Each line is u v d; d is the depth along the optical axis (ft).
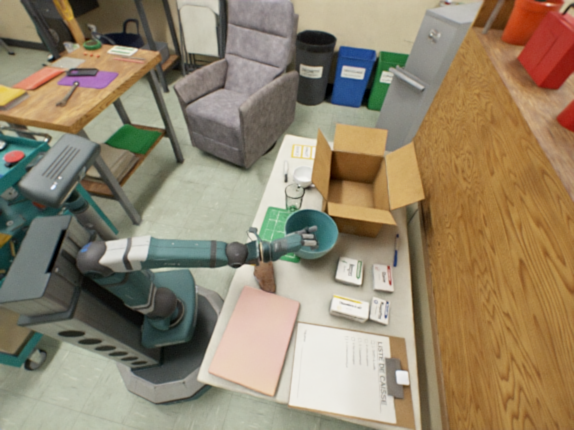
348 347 2.578
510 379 1.742
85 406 4.221
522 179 1.983
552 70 2.288
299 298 2.864
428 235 3.351
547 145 1.881
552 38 2.343
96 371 4.511
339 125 3.553
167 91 9.914
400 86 6.427
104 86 4.677
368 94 10.159
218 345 2.557
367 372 2.455
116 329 2.785
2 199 4.538
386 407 2.300
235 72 7.224
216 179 7.336
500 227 2.112
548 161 1.786
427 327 3.184
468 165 2.755
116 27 10.222
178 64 10.824
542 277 1.659
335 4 8.275
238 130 6.366
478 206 2.450
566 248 1.543
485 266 2.195
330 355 2.530
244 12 6.509
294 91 7.733
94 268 2.154
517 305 1.804
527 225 1.854
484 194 2.397
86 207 2.482
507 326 1.852
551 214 1.684
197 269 5.703
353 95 9.423
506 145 2.235
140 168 7.486
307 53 8.352
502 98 2.415
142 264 2.223
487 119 2.582
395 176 3.160
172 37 9.750
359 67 8.653
